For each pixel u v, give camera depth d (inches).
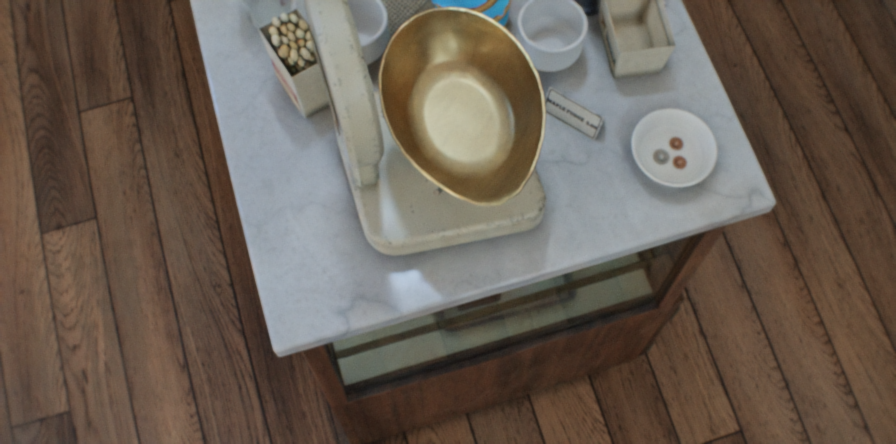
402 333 55.34
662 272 62.01
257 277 46.30
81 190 86.64
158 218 85.69
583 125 48.83
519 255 46.80
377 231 45.07
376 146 36.29
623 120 49.54
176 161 87.76
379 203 45.58
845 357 81.51
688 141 48.75
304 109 48.46
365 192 45.78
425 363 62.58
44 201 86.21
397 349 62.78
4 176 87.11
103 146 88.29
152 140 88.54
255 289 83.36
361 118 35.06
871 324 82.61
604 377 80.81
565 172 48.43
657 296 63.50
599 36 51.39
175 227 85.39
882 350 81.75
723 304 83.21
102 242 84.80
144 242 84.84
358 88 34.52
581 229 47.32
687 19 51.88
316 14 34.68
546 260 46.72
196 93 90.37
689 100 50.02
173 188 86.77
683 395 80.27
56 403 79.44
